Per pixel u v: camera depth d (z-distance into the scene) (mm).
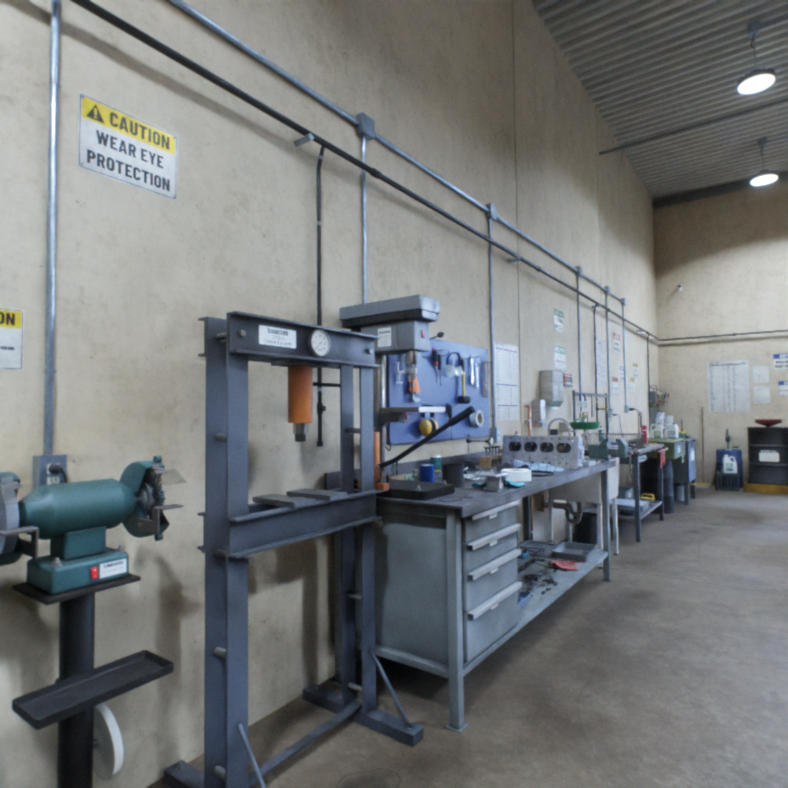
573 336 5778
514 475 2860
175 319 1974
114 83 1820
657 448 5914
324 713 2266
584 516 5097
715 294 9208
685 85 6371
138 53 1893
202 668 2016
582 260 6139
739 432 8948
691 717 2207
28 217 1597
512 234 4530
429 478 2806
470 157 3948
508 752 1992
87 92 1747
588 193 6430
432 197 3489
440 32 3648
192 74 2067
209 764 1713
